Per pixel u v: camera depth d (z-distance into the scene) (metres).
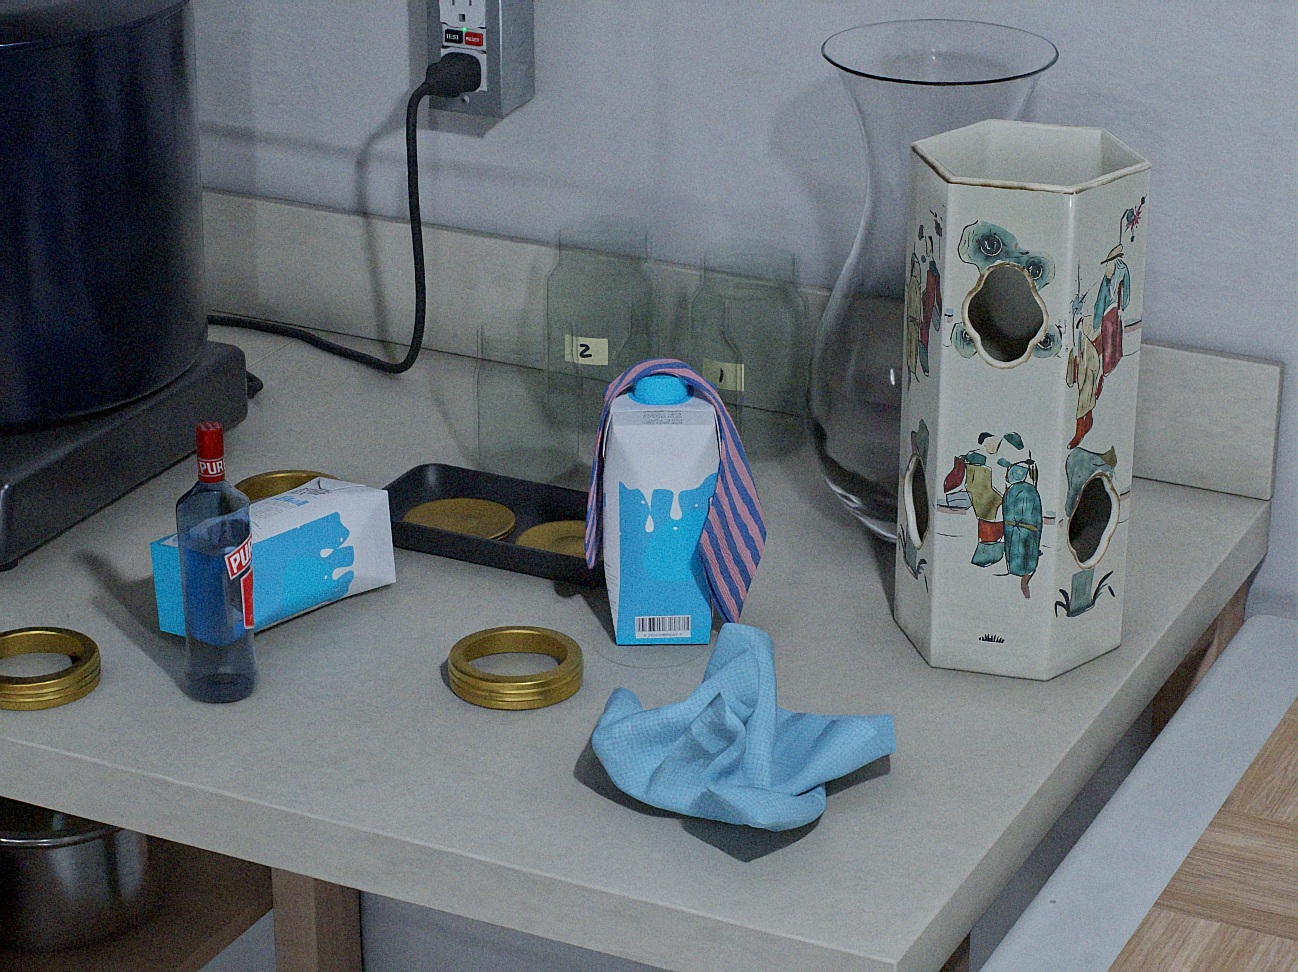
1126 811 1.710
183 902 2.409
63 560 1.933
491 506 1.989
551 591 1.893
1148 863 1.659
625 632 1.819
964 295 1.712
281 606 1.813
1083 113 1.996
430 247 2.234
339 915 2.453
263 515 1.825
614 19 2.121
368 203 2.260
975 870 1.599
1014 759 1.700
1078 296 1.702
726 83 2.100
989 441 1.739
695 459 1.776
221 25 2.263
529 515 1.986
